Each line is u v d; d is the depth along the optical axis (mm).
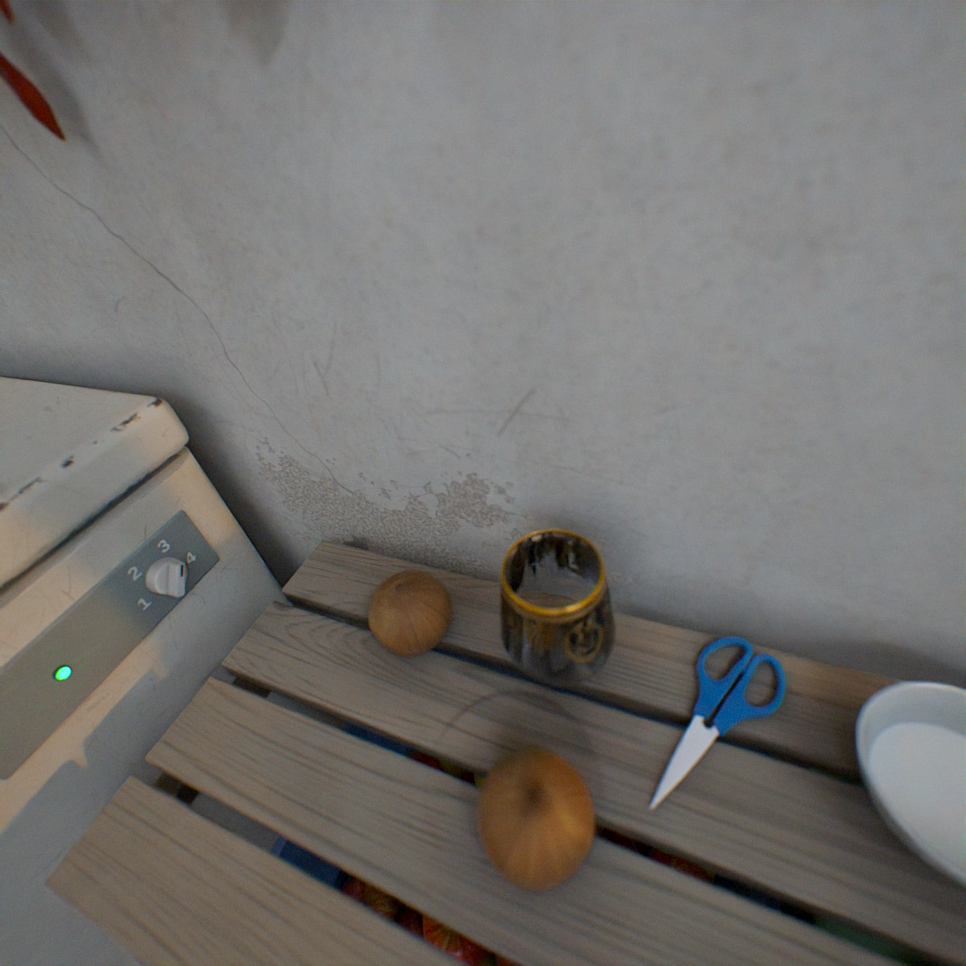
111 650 428
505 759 296
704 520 346
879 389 249
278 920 291
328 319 357
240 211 326
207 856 321
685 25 192
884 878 267
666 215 235
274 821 331
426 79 236
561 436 346
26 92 297
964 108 178
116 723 446
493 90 229
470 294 301
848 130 193
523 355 315
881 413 256
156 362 474
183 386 483
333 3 231
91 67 299
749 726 333
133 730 461
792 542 329
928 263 210
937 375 235
